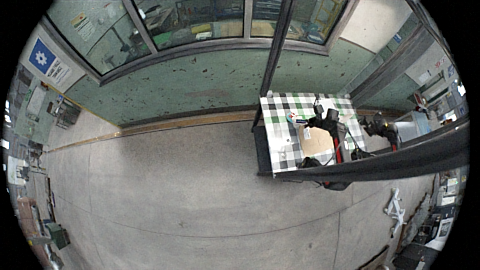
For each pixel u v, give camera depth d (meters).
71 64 0.350
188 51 0.743
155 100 1.223
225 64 0.917
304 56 0.833
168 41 0.936
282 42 0.439
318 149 0.790
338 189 0.389
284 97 0.895
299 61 0.894
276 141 0.811
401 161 0.084
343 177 0.213
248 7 0.480
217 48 0.742
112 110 1.166
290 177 0.511
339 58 0.786
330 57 0.798
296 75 1.077
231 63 0.913
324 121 0.563
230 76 1.065
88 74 0.557
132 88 0.944
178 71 0.907
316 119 0.621
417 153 0.056
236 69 0.985
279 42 0.448
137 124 1.678
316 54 0.770
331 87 1.237
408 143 0.362
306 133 0.814
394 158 0.096
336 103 0.893
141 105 1.247
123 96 1.006
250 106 1.640
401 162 0.086
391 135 0.360
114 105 1.091
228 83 1.158
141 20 0.418
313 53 0.764
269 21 2.476
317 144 0.799
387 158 0.109
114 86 0.829
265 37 0.720
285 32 0.386
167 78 0.955
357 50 0.636
